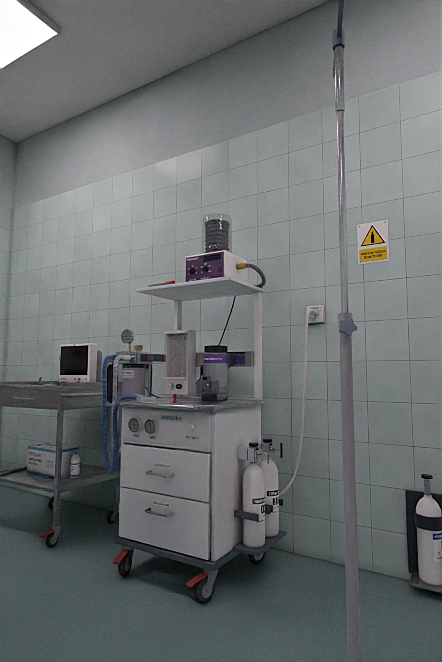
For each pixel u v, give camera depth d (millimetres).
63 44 2779
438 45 2123
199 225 2777
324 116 2393
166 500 1906
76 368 2851
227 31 2666
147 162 3077
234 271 2142
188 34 2691
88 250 3310
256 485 1904
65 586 1904
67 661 1410
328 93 2402
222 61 2806
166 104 3030
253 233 2564
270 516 2014
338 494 2174
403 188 2140
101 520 2762
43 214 3642
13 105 3410
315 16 2485
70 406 2458
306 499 2257
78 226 3395
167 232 2913
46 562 2146
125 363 2335
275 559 2190
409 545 1974
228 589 1882
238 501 1964
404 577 1988
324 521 2199
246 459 1949
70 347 2900
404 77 2194
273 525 2013
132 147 3169
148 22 2602
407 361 2061
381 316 2141
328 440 2224
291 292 2403
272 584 1929
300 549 2250
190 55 2867
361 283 2206
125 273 3084
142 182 3075
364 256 2207
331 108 2376
